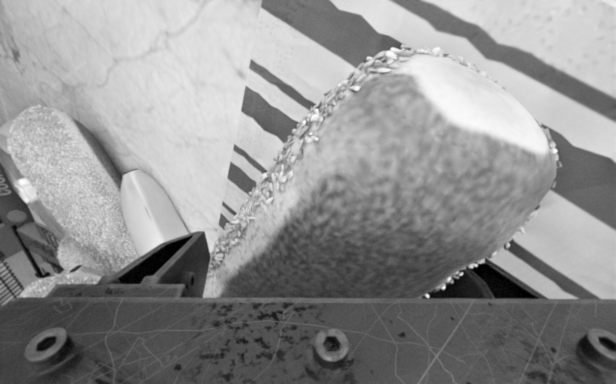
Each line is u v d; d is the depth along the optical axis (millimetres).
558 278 105
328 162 67
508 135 60
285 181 79
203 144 190
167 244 105
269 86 139
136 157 251
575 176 90
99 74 223
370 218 68
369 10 101
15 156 228
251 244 97
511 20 82
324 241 78
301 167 73
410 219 66
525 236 105
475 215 64
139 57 186
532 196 65
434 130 58
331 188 68
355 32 107
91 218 239
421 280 81
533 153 60
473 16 86
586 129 84
